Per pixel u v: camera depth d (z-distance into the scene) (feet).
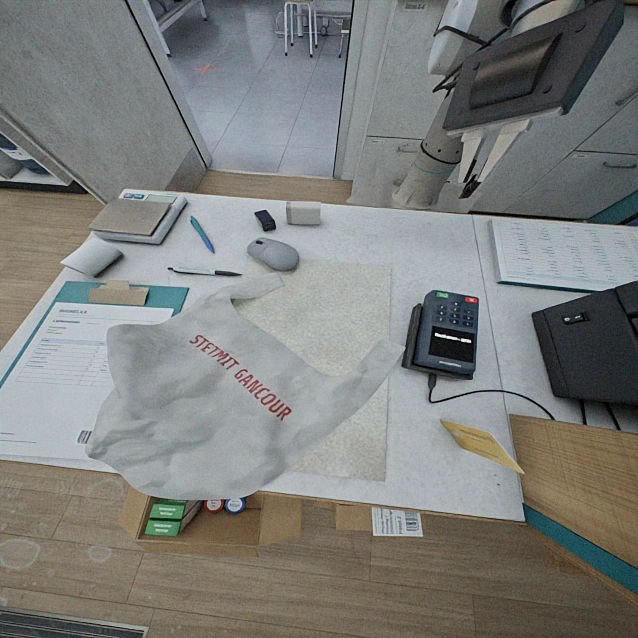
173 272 1.296
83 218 4.704
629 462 0.609
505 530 2.671
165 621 2.346
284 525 2.241
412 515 1.986
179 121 4.232
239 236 1.412
